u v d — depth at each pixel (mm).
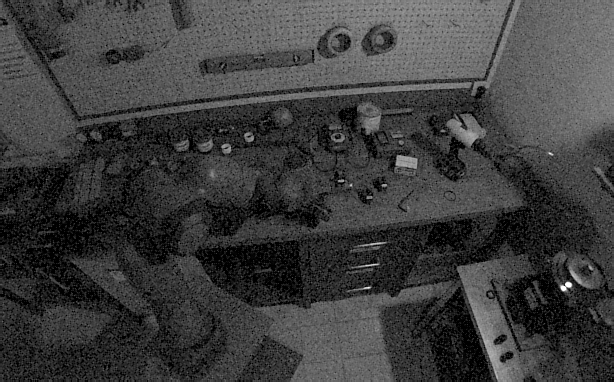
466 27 1290
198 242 586
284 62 1315
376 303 1865
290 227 1176
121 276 1385
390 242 1360
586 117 998
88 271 1331
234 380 974
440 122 1452
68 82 1290
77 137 1429
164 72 1326
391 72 1442
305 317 1833
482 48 1371
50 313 1858
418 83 1494
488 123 1510
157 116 1499
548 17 1094
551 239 1228
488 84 1555
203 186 630
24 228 1575
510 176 1272
